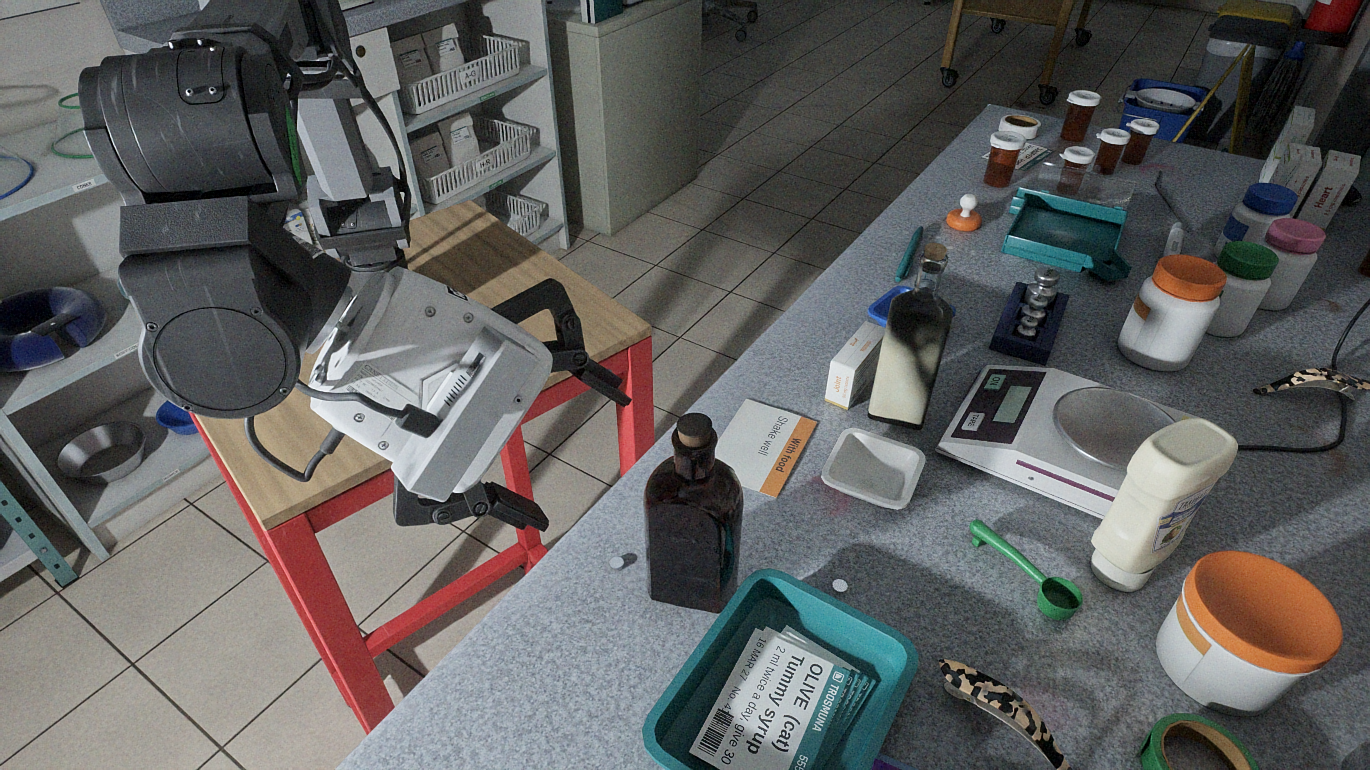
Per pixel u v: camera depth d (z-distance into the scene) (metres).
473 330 0.425
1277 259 0.827
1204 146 3.483
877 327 0.800
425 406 0.423
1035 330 0.844
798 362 0.839
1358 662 0.571
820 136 3.556
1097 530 0.598
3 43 1.550
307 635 1.594
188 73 0.326
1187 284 0.768
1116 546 0.582
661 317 2.460
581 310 0.926
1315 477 0.712
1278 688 0.511
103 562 1.734
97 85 0.322
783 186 3.166
